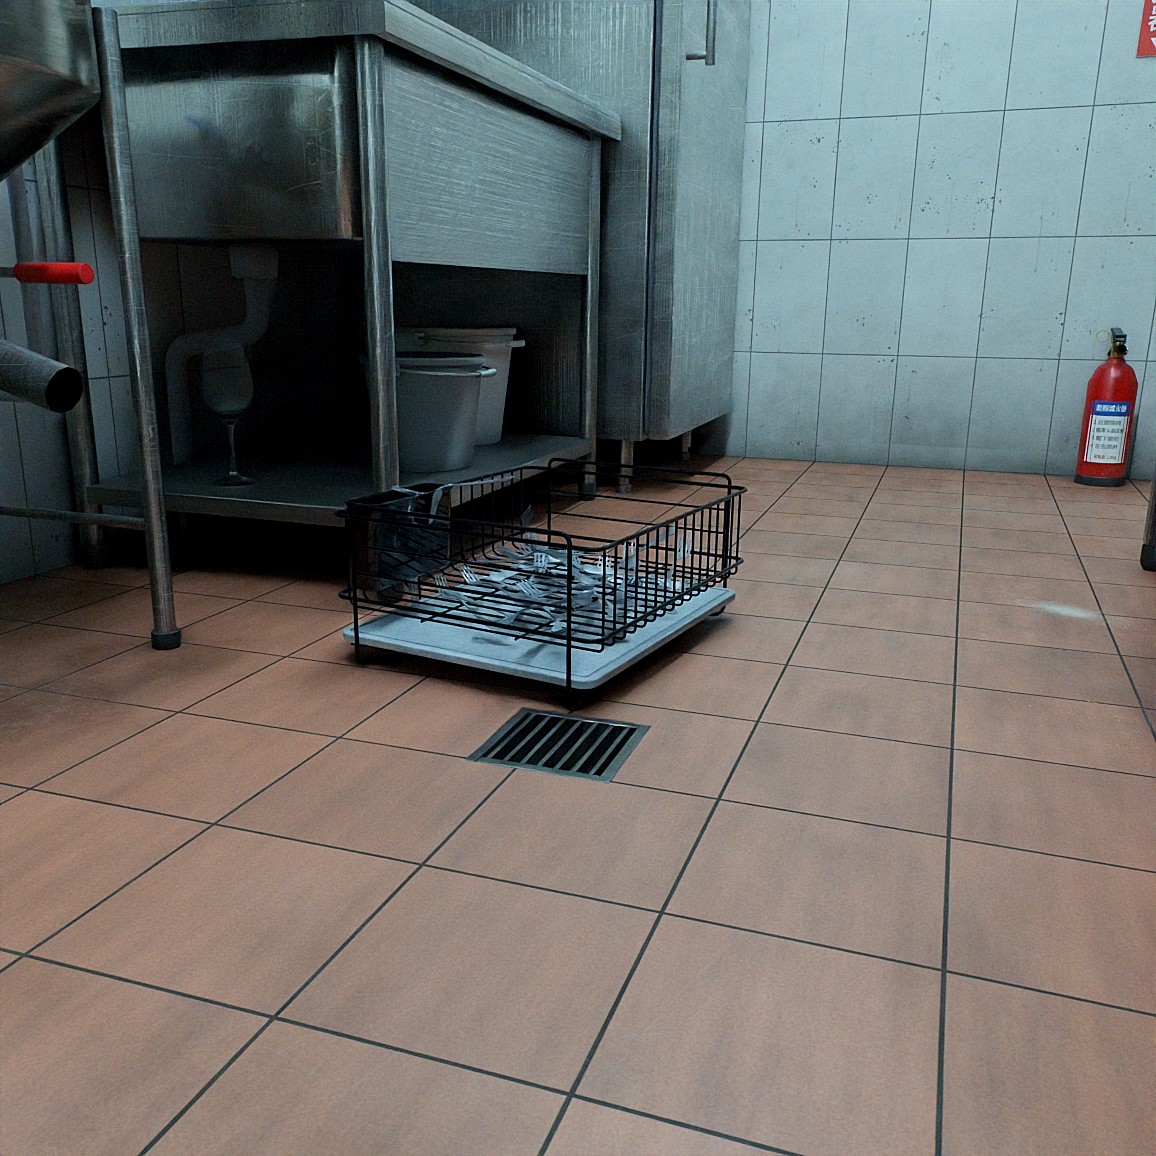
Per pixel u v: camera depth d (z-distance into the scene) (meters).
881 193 2.838
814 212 2.903
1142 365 2.736
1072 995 0.719
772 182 2.920
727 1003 0.703
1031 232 2.746
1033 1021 0.692
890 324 2.907
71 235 1.653
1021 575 1.811
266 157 1.504
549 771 1.038
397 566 1.333
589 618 1.297
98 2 1.728
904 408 2.946
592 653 1.256
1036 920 0.804
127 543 1.914
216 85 1.503
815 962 0.748
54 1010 0.691
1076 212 2.703
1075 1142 0.595
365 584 1.305
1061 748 1.112
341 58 1.440
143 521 1.351
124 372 1.869
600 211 2.342
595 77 2.279
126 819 0.938
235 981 0.720
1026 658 1.390
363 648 1.394
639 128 2.274
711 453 3.153
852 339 2.948
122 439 1.879
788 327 2.996
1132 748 1.115
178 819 0.938
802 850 0.898
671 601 1.305
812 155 2.871
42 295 1.693
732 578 1.768
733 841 0.911
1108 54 2.605
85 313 1.776
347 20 1.372
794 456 3.075
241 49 1.478
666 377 2.385
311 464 1.980
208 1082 0.629
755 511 2.329
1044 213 2.726
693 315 2.527
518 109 1.872
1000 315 2.814
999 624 1.535
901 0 2.720
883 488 2.633
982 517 2.293
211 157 1.532
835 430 3.020
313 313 2.385
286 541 1.989
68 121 1.192
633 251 2.339
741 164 2.861
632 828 0.931
